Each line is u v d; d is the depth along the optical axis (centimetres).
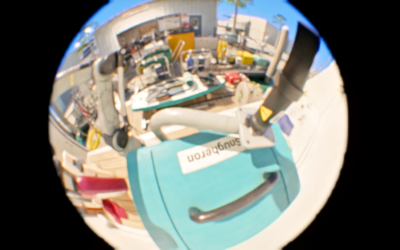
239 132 11.6
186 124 12.8
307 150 34.6
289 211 9.0
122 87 16.2
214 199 10.6
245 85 125.0
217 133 16.1
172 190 11.3
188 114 12.5
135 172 12.3
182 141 15.4
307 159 27.7
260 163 13.0
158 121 14.1
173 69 247.5
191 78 150.1
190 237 6.6
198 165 13.3
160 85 166.7
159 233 6.5
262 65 282.0
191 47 259.8
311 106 61.0
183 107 169.3
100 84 11.8
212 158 13.8
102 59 9.2
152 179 11.7
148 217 8.2
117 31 192.9
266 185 7.7
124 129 20.3
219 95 185.4
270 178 8.3
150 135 44.4
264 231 8.3
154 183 11.4
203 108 167.7
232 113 52.3
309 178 13.6
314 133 40.7
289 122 47.3
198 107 164.4
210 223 8.3
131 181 11.3
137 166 12.9
